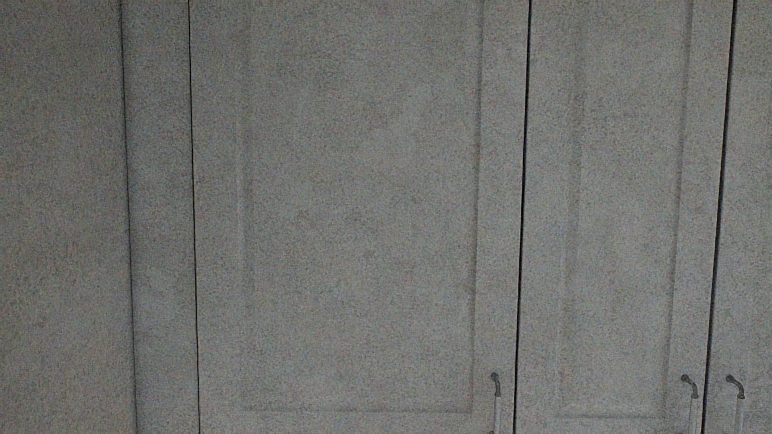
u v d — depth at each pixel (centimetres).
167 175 87.5
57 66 68.5
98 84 78.4
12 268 60.6
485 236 88.0
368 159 86.7
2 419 59.2
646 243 88.2
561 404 91.4
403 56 85.1
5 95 59.1
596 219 87.8
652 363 90.3
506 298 89.1
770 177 87.5
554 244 88.2
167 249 88.7
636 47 85.0
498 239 88.1
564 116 86.1
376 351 90.0
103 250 80.3
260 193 87.2
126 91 86.1
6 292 59.6
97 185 78.4
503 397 90.9
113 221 83.2
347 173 86.9
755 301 89.7
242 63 85.5
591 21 84.6
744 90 85.7
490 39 84.8
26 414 63.2
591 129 86.3
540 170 87.0
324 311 89.3
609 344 90.0
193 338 90.3
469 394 91.2
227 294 88.9
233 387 90.6
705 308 89.4
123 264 86.6
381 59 85.1
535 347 90.0
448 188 87.2
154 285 89.3
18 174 61.4
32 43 63.6
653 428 91.5
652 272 88.7
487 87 85.6
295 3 84.2
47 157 66.7
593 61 85.2
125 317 87.5
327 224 87.8
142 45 85.4
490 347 90.0
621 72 85.4
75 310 73.1
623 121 86.2
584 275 88.8
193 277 89.2
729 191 87.4
